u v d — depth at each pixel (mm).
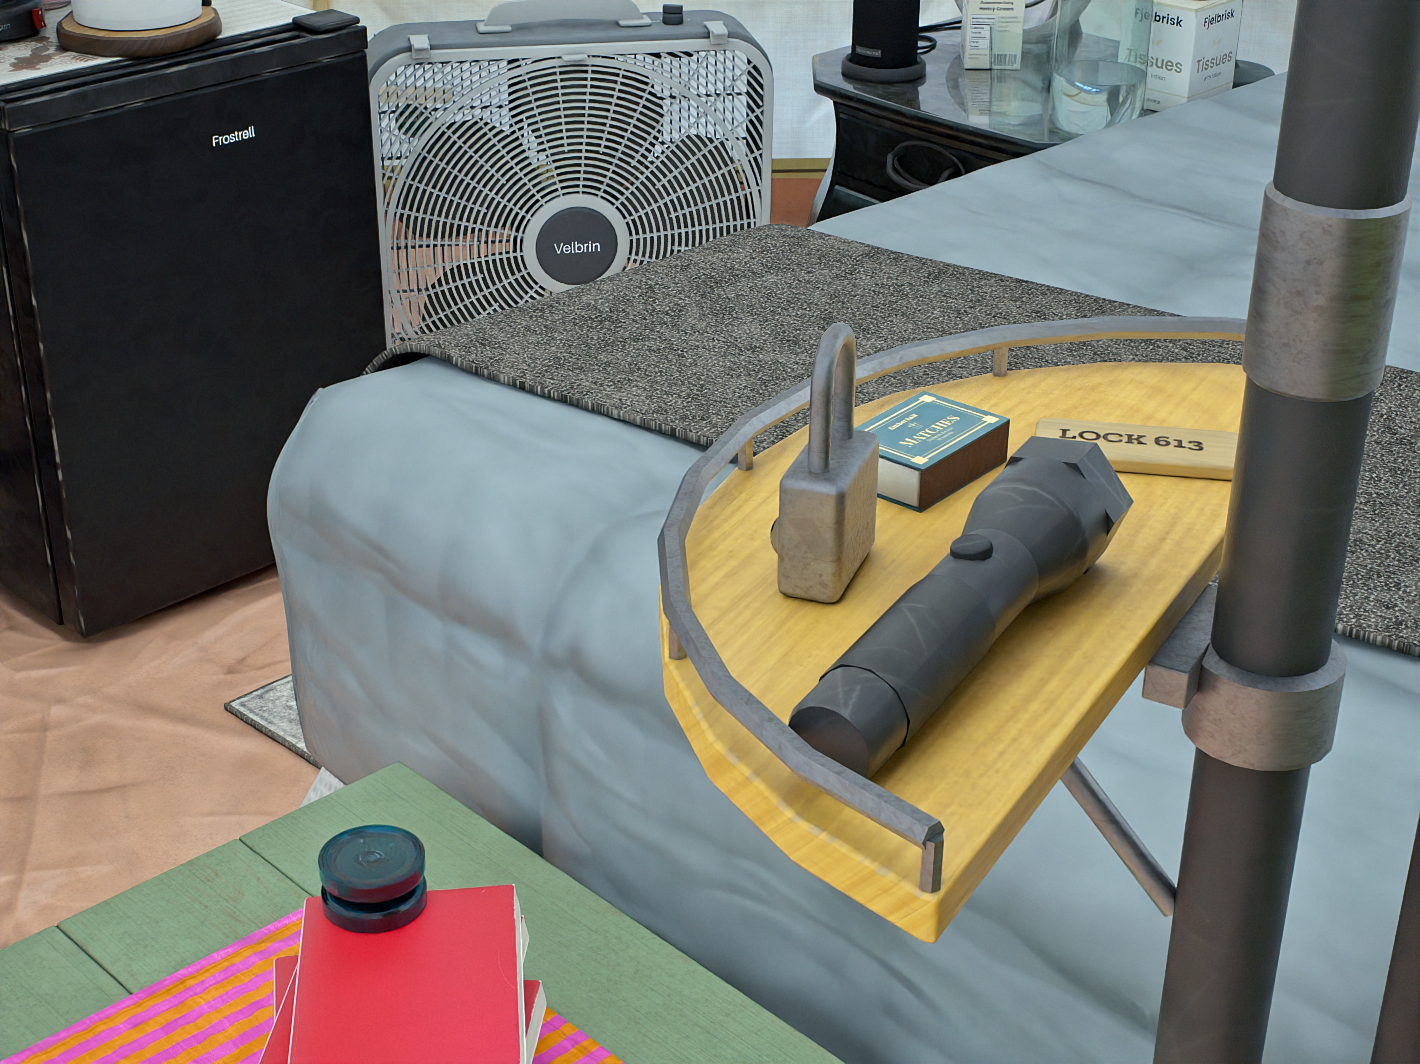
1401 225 621
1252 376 650
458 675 1448
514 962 1126
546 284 2871
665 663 663
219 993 1250
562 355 1599
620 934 1303
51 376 2278
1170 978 763
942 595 632
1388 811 1107
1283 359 639
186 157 2307
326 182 2453
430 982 1112
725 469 1466
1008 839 600
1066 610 691
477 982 1112
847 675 599
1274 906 733
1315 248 619
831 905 1240
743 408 1518
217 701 2366
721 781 623
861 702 590
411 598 1467
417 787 1438
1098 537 687
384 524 1476
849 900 1228
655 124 2800
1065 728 630
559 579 1374
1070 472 687
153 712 2345
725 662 660
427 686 1484
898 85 2564
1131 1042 1094
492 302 2867
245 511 2529
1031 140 2380
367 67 2442
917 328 1659
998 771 609
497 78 2728
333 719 1599
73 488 2345
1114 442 788
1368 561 1330
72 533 2365
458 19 3525
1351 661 1251
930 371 1586
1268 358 642
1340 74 598
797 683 650
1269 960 745
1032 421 818
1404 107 603
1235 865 722
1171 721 1182
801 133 3665
